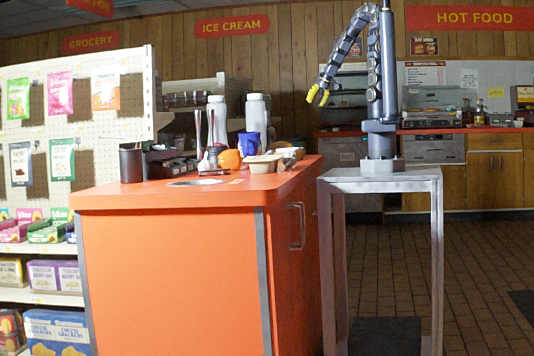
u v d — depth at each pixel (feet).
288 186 5.775
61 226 7.369
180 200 5.143
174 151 7.466
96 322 5.417
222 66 22.022
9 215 8.405
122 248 5.305
